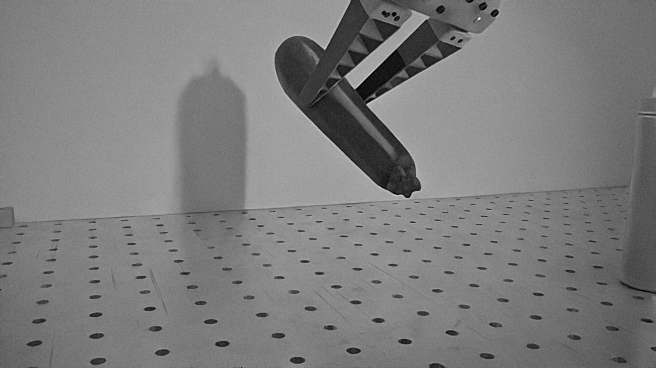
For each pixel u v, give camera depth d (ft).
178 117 3.104
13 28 2.715
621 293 2.054
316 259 2.399
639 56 4.450
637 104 4.523
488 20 1.409
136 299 1.885
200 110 3.146
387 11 1.219
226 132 3.224
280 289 2.026
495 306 1.909
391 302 1.927
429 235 2.854
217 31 3.114
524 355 1.547
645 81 4.521
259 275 2.172
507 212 3.462
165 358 1.478
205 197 3.235
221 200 3.275
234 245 2.578
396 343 1.610
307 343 1.596
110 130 2.974
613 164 4.516
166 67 3.037
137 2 2.925
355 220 3.145
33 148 2.838
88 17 2.843
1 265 2.181
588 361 1.513
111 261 2.285
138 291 1.960
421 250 2.577
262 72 3.252
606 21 4.248
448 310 1.866
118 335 1.604
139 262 2.285
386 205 3.584
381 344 1.601
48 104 2.834
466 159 3.920
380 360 1.504
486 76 3.878
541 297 2.002
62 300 1.849
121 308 1.803
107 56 2.910
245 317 1.767
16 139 2.799
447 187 3.893
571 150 4.304
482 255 2.519
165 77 3.043
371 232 2.886
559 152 4.258
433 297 1.984
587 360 1.519
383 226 3.021
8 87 2.748
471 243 2.719
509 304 1.930
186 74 3.085
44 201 2.897
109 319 1.713
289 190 3.433
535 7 3.956
